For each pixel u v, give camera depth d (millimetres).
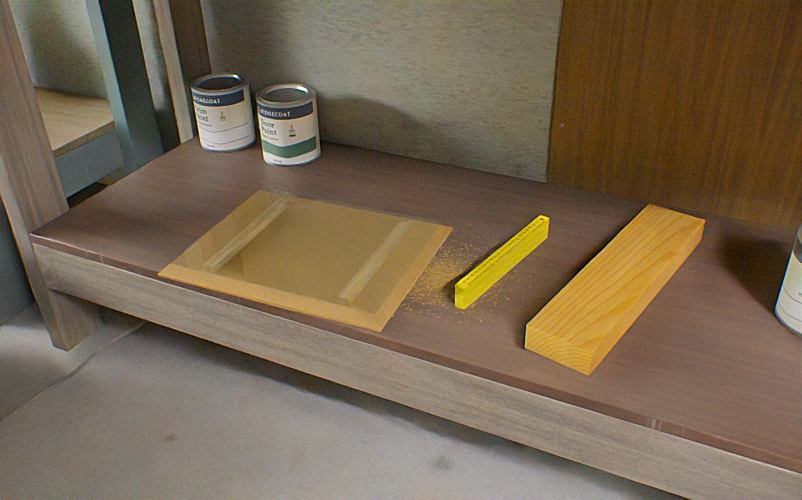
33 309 1475
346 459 1134
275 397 1251
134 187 1355
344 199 1298
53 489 1100
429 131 1419
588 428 898
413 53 1353
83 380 1297
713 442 828
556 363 929
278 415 1215
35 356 1355
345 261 1127
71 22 1695
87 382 1293
